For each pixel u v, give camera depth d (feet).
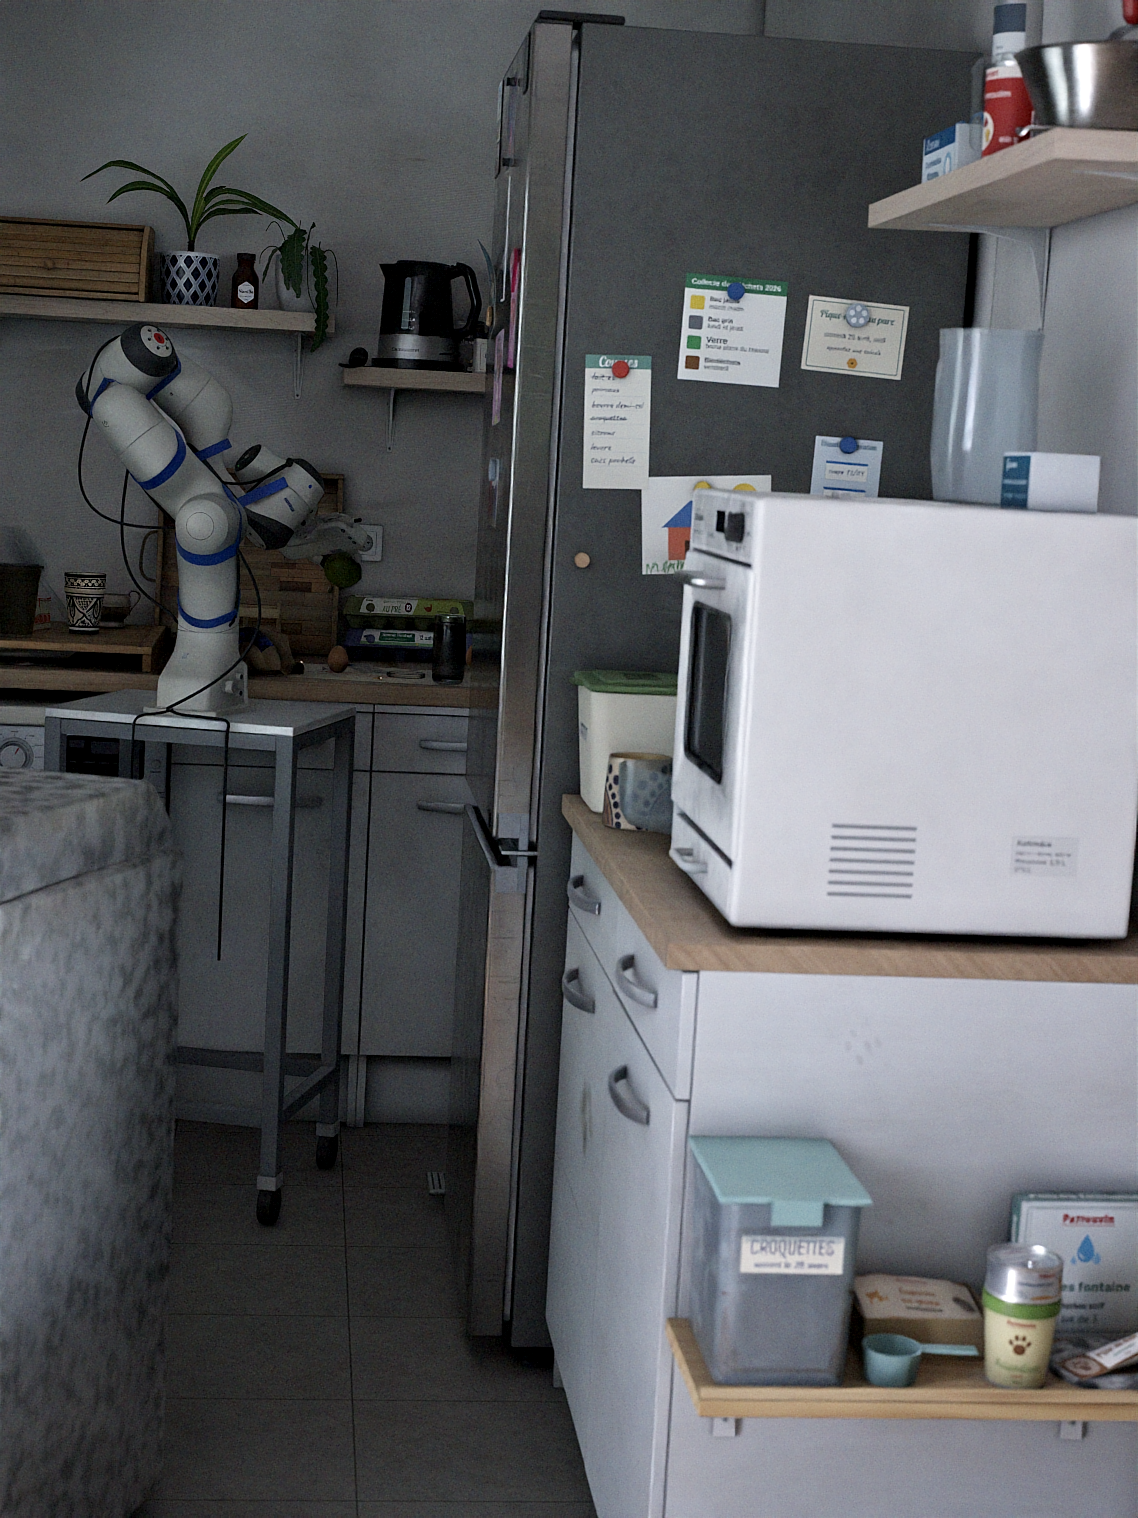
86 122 16.522
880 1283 7.987
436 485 17.131
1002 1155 8.108
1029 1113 8.097
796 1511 8.211
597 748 10.549
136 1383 9.590
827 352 11.092
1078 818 8.068
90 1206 9.031
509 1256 11.591
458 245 16.909
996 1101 8.078
